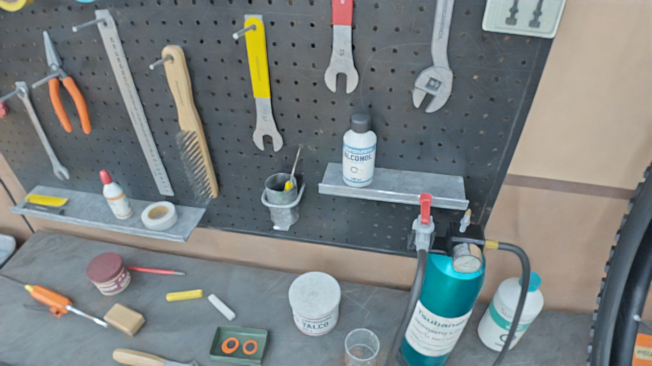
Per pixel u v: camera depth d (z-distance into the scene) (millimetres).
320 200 618
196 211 684
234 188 638
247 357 635
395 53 431
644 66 391
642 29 365
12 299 715
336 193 506
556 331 661
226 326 659
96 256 733
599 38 385
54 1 456
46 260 797
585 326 665
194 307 712
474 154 503
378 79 457
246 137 558
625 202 522
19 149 682
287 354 641
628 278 455
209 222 715
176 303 719
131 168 654
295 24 430
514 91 433
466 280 425
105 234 856
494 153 495
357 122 449
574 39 393
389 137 510
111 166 661
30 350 631
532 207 565
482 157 503
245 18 433
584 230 574
